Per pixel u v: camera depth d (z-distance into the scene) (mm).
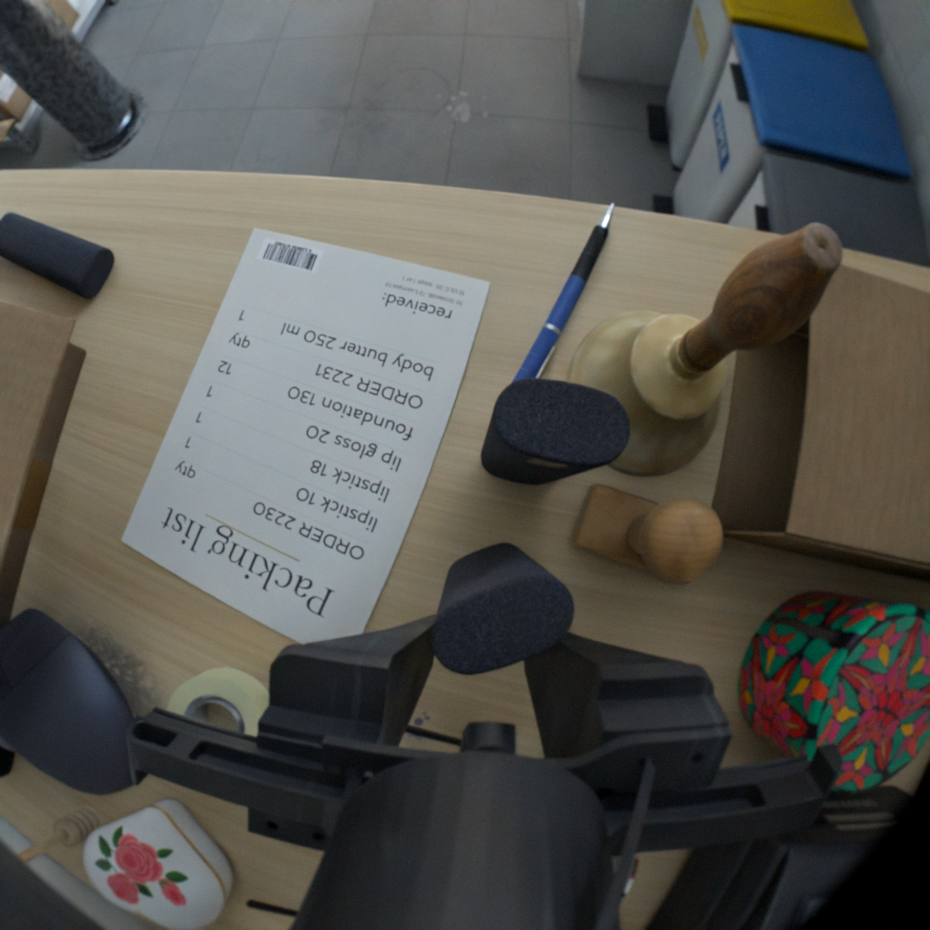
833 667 89
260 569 261
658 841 55
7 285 421
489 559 172
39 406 197
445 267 280
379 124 1357
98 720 233
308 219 326
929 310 103
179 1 1946
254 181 354
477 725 79
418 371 266
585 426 121
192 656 257
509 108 1216
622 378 189
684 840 52
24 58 1362
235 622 256
